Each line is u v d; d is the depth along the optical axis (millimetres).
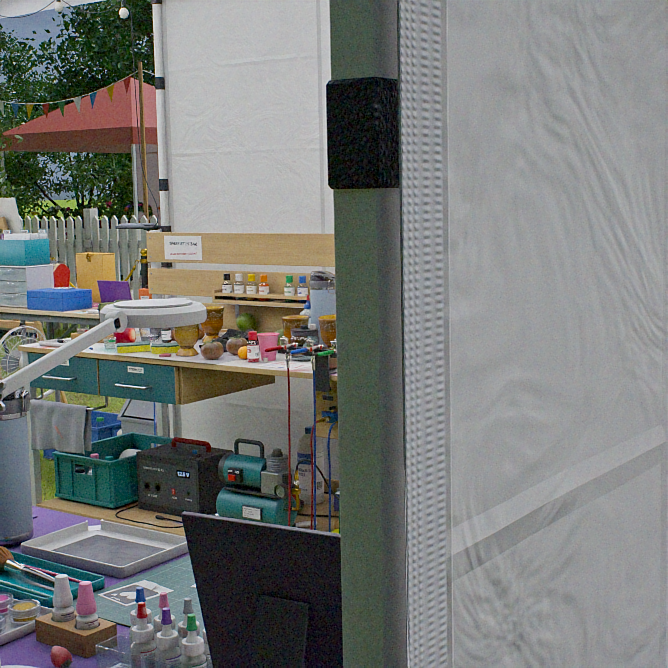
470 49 573
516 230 624
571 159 675
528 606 661
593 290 711
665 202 806
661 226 802
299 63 4269
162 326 1401
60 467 4130
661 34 782
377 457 547
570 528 702
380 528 551
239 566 998
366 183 531
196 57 4551
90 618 1379
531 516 657
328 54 4191
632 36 741
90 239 10254
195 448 4012
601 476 737
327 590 960
